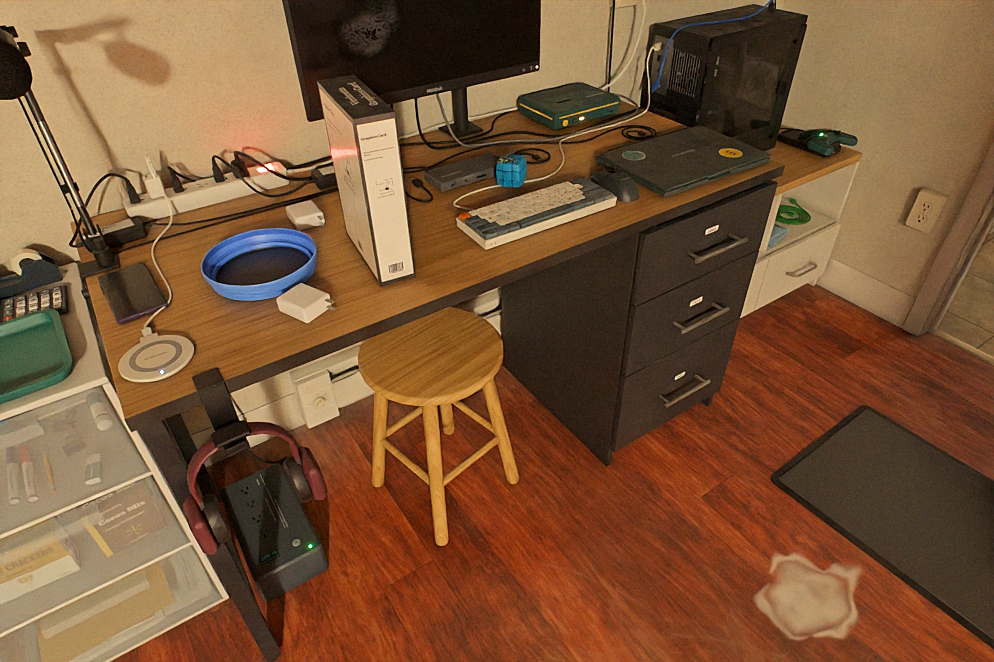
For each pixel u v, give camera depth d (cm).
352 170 93.0
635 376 145.1
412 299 97.5
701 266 136.7
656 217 118.2
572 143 144.8
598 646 128.5
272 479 151.5
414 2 117.0
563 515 153.1
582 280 142.7
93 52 108.8
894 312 208.0
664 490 158.5
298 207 116.4
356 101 88.8
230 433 84.2
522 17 131.3
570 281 146.9
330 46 112.6
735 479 160.8
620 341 138.9
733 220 134.4
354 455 168.9
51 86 108.0
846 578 139.3
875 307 212.9
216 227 116.3
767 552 144.5
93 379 96.0
